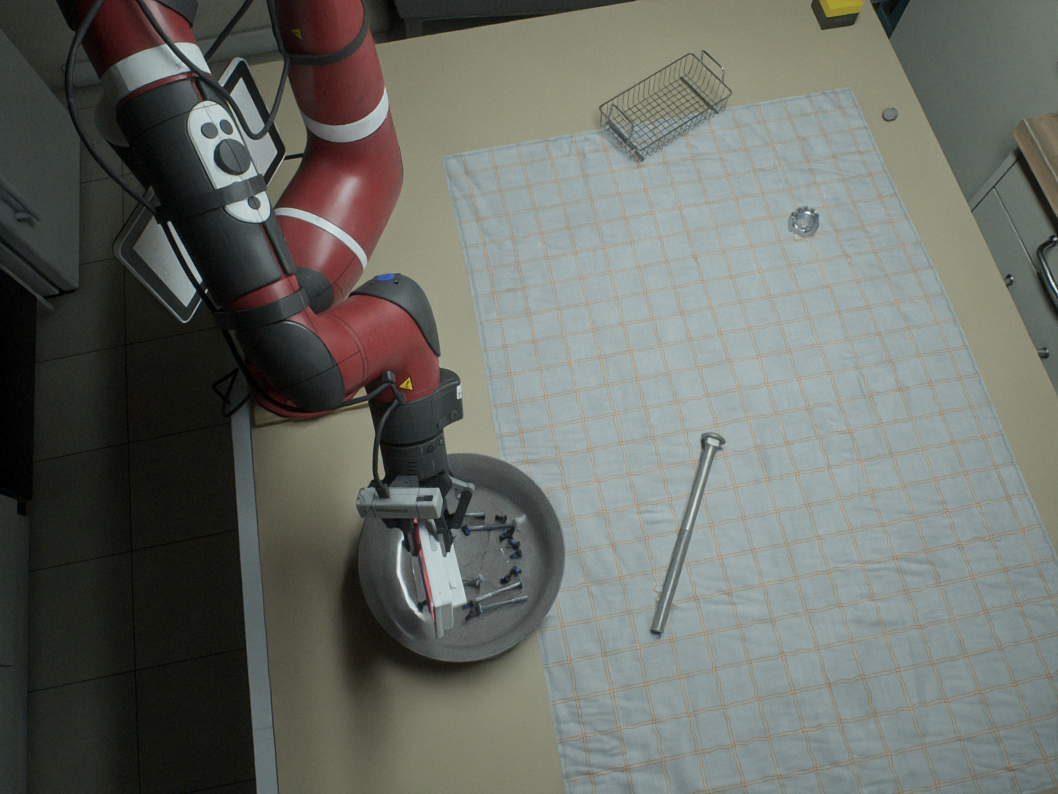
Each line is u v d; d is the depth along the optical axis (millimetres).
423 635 1123
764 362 1300
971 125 1634
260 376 1270
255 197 686
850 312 1329
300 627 1167
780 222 1395
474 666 1142
